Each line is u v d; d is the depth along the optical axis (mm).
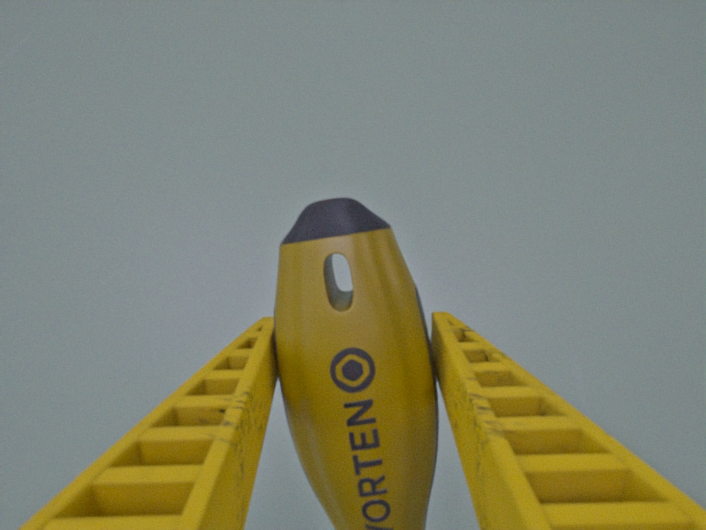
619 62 405
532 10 422
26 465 328
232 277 361
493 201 373
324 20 425
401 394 105
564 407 83
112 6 435
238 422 82
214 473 70
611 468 69
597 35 413
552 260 358
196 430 80
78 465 327
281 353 111
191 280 361
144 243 371
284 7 430
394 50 414
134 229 374
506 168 380
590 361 337
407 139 390
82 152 394
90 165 391
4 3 439
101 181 386
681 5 419
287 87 406
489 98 398
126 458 76
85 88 411
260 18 427
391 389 104
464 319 348
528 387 90
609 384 333
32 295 361
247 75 411
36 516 63
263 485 320
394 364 104
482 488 80
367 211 113
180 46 421
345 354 102
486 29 418
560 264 357
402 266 112
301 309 106
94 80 413
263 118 399
